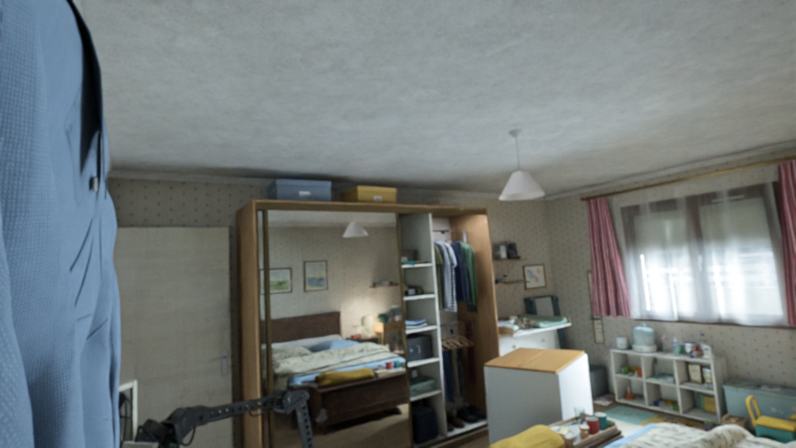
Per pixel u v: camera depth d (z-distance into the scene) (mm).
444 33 1575
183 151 2760
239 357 3346
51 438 118
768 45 1815
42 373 119
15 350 68
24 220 105
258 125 2389
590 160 3783
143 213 3152
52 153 192
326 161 3242
